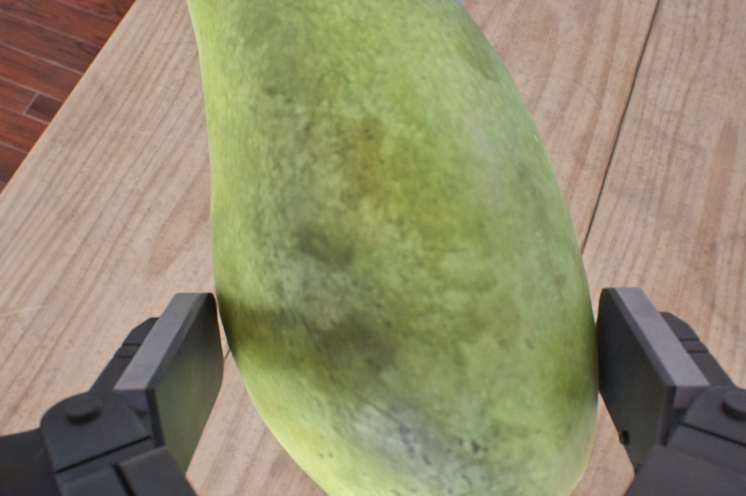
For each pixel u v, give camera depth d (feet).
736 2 1.578
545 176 0.436
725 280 1.310
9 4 4.531
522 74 1.471
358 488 0.422
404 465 0.399
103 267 1.259
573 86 1.466
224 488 1.124
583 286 0.441
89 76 1.415
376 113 0.408
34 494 0.321
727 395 0.324
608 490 1.153
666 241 1.336
